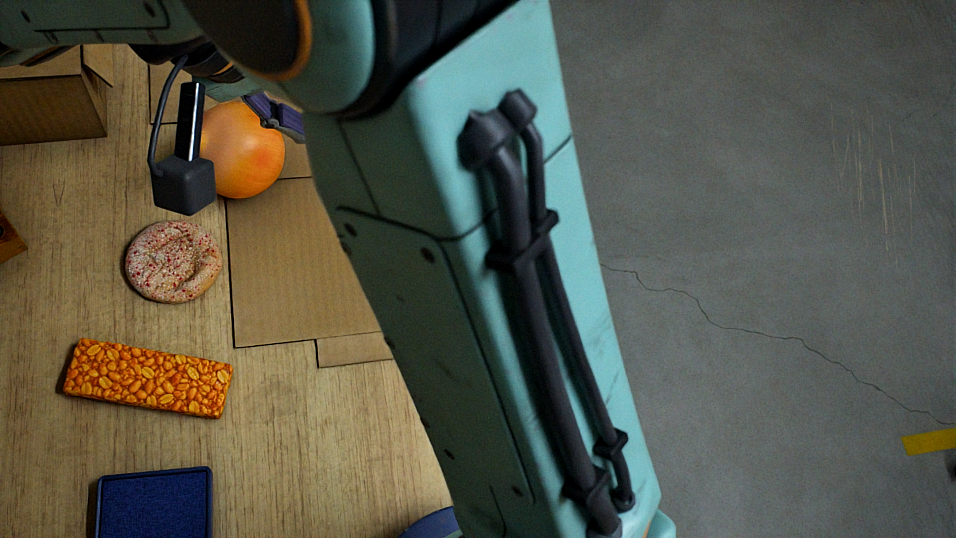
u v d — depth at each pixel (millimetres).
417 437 654
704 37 2126
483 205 173
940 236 1977
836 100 2110
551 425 209
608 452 230
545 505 229
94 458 607
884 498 1664
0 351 629
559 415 204
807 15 2225
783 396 1724
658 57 2070
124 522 581
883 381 1780
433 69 152
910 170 2050
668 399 1677
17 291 650
